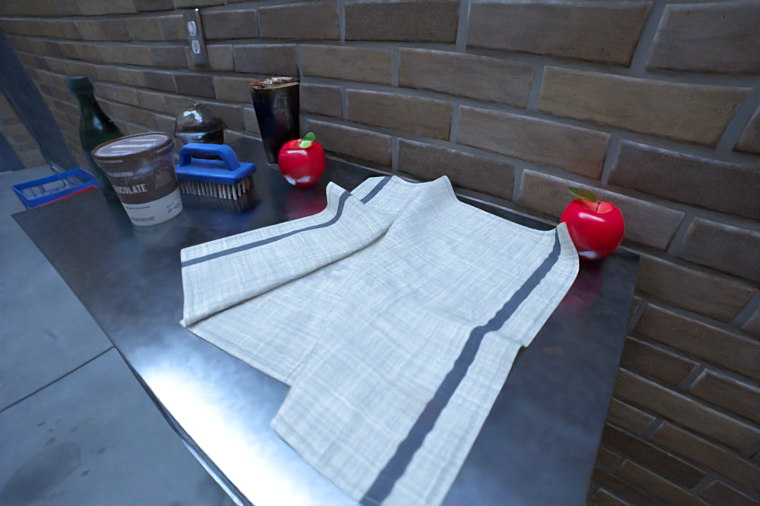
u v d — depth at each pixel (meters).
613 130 0.390
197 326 0.323
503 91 0.444
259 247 0.431
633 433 0.564
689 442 0.505
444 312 0.336
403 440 0.240
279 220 0.489
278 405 0.262
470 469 0.223
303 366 0.280
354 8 0.506
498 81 0.441
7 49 1.854
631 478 0.608
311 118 0.672
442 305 0.351
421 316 0.328
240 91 0.758
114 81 1.157
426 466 0.224
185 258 0.412
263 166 0.654
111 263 0.405
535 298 0.360
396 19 0.478
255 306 0.347
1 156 2.596
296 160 0.528
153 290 0.366
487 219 0.492
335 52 0.566
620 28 0.337
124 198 0.451
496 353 0.286
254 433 0.242
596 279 0.388
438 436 0.242
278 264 0.386
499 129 0.472
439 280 0.384
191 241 0.445
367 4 0.491
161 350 0.300
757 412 0.428
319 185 0.581
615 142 0.394
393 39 0.497
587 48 0.363
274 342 0.311
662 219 0.397
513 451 0.233
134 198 0.450
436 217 0.488
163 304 0.348
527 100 0.433
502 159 0.492
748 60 0.297
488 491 0.211
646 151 0.377
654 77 0.342
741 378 0.423
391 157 0.605
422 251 0.422
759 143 0.315
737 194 0.343
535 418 0.253
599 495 0.679
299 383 0.265
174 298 0.356
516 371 0.289
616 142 0.394
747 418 0.440
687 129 0.344
